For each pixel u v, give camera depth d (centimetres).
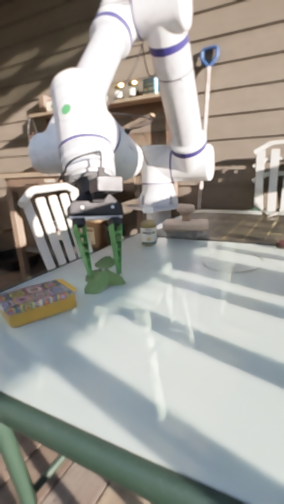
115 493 86.7
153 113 215.3
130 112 223.2
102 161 51.7
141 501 84.3
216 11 182.1
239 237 78.4
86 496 86.1
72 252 137.1
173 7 83.4
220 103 195.8
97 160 51.2
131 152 66.5
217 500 17.5
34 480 91.2
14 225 243.4
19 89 269.3
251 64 181.6
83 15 220.9
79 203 51.6
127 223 257.6
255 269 55.0
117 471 19.9
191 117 114.2
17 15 247.2
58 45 237.8
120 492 86.9
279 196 195.7
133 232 256.7
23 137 282.6
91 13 217.7
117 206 54.9
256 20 173.5
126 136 64.1
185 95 106.5
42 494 87.1
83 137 50.9
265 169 195.1
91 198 52.8
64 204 137.0
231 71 187.6
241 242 73.7
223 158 204.7
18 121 281.0
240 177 203.4
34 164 71.4
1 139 296.9
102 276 49.9
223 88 191.9
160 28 88.6
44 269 289.3
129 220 254.6
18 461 47.7
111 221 54.4
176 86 103.2
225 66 188.5
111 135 57.9
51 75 248.8
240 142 197.5
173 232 83.9
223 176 208.5
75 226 50.9
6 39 259.5
